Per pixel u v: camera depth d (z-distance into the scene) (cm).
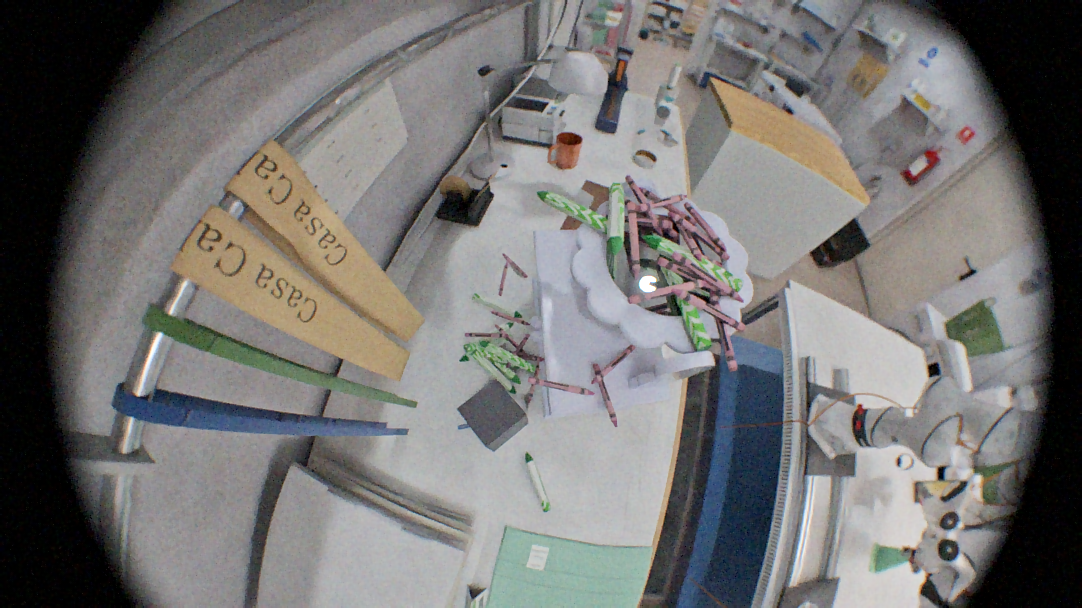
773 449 114.2
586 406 35.2
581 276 29.2
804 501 54.3
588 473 49.1
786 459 64.4
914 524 49.5
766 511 102.2
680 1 368.3
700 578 90.3
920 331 92.7
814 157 96.5
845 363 75.2
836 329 80.3
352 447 46.7
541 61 43.3
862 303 188.5
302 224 15.7
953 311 93.1
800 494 56.8
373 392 30.5
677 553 113.6
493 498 46.2
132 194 9.4
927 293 121.9
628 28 284.3
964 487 25.5
